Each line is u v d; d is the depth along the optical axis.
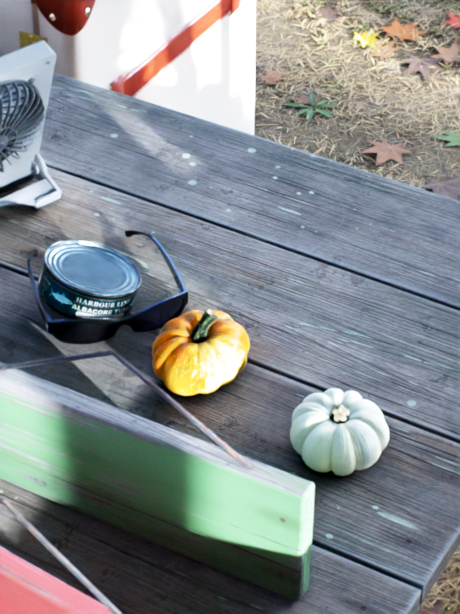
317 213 1.456
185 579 1.108
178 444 1.060
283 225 1.442
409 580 1.107
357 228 1.438
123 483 1.109
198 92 2.185
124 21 1.932
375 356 1.298
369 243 1.420
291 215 1.454
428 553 1.126
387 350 1.303
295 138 2.931
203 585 1.104
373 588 1.100
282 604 1.090
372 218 1.450
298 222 1.445
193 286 1.371
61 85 1.639
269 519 1.051
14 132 1.376
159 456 1.070
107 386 1.269
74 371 1.284
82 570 1.114
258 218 1.450
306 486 1.029
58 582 0.964
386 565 1.117
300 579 1.074
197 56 2.146
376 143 2.913
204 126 1.574
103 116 1.590
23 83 1.360
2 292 1.365
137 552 1.128
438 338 1.315
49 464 1.141
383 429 1.186
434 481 1.184
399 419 1.242
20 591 0.968
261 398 1.258
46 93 1.401
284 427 1.231
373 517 1.155
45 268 1.305
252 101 2.363
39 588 0.960
